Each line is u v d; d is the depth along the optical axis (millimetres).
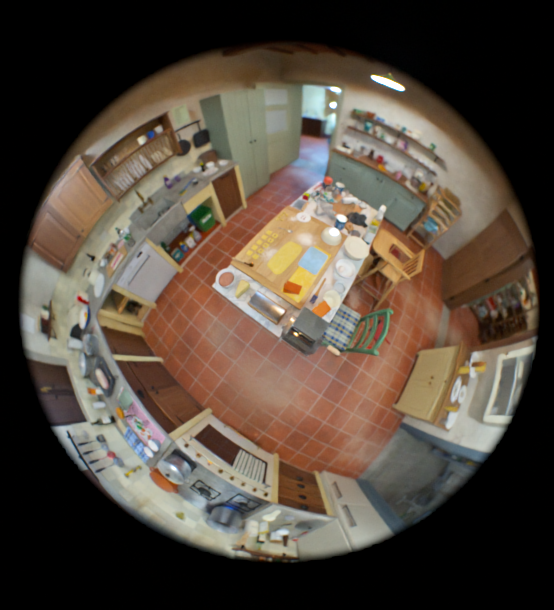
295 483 912
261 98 972
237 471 765
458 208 1115
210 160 1523
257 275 1070
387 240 1319
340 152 1747
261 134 1585
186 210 1535
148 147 833
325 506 594
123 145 536
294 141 2490
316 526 352
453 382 786
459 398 704
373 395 1562
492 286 833
